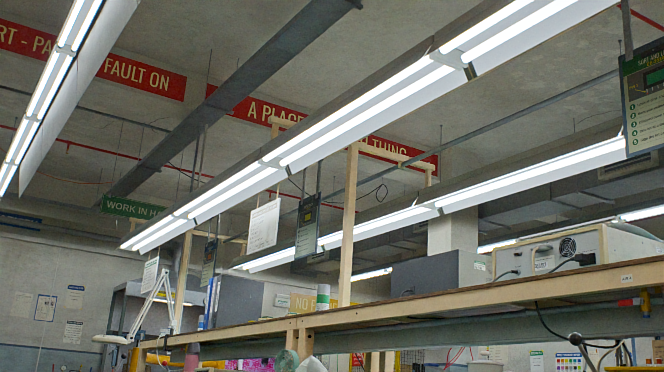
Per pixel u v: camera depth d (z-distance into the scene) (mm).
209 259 4642
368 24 4847
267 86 5905
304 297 10314
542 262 1892
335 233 4090
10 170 6256
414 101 2278
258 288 3951
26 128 5209
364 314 2440
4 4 4919
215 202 3631
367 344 2740
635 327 1728
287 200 9161
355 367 10502
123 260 8992
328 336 3015
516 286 1836
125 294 8211
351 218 3134
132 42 5325
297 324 2860
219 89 4990
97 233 8741
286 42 4238
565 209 6430
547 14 1749
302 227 3534
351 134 2599
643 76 1909
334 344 2957
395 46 5114
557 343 8297
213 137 7140
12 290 8194
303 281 10377
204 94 5729
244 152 7508
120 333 8072
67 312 8466
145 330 8703
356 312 2485
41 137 4962
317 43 5149
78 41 3776
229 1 4687
